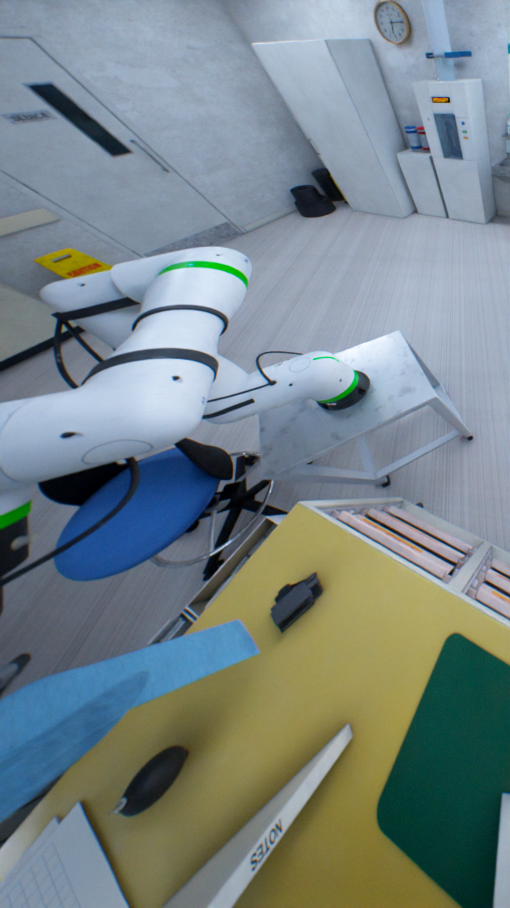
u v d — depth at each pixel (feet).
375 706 1.549
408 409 2.857
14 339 6.370
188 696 1.593
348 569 1.963
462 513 4.243
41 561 0.862
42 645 3.407
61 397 0.953
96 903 1.202
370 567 1.967
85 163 7.523
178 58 8.277
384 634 1.739
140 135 8.137
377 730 1.495
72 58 6.854
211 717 1.540
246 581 1.934
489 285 8.261
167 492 3.101
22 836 1.318
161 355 1.156
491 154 9.573
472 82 7.490
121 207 8.296
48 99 6.780
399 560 2.002
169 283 1.562
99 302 1.738
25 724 0.911
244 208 10.889
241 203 10.754
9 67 6.275
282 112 10.940
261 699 1.578
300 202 11.651
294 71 8.003
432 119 8.322
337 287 8.415
